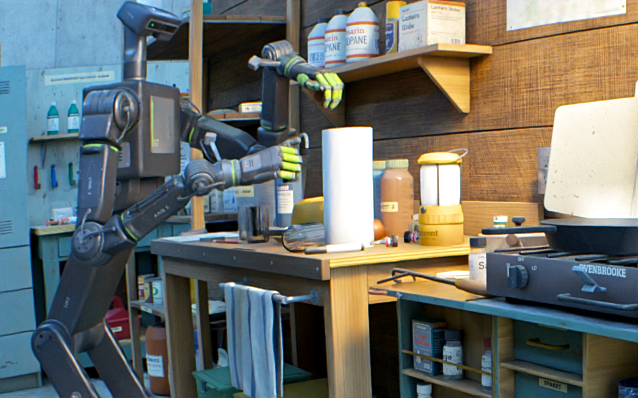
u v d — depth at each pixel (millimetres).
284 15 3144
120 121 1852
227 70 3627
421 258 2026
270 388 2057
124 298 5337
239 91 3546
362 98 2779
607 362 1530
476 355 1830
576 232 1480
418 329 1902
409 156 2618
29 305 4518
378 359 2936
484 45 2272
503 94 2248
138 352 3860
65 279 2065
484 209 2343
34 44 4594
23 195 4371
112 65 4940
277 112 2173
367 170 2055
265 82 2138
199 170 1792
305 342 3204
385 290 1827
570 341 1573
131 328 3823
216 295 3506
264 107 2180
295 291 2033
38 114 4705
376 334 2924
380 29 2642
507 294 1573
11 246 4384
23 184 4358
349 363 1956
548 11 2065
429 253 2011
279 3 3167
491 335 1688
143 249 4815
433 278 1790
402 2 2386
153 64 5113
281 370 2019
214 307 3166
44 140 4664
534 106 2167
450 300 1655
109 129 1817
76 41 4765
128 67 2012
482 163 2358
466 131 2394
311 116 3066
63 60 4742
